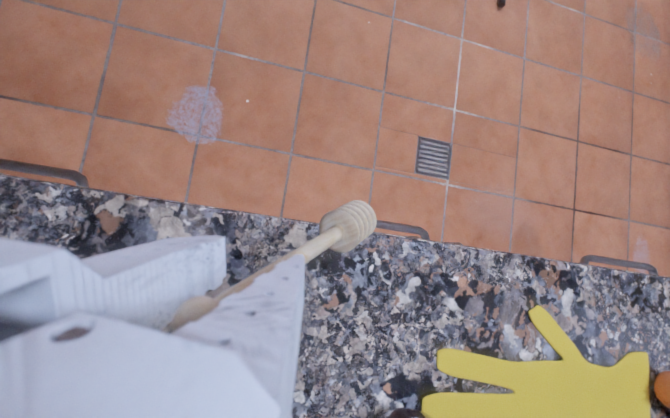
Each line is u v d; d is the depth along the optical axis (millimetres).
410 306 265
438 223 1255
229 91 1114
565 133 1435
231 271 236
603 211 1448
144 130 1041
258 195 1107
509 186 1344
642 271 1471
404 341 262
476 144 1324
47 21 1003
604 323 309
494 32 1392
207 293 231
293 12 1190
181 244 104
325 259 252
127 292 78
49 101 987
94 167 1000
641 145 1534
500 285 286
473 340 276
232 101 1113
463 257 280
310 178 1153
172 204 231
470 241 1281
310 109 1175
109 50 1039
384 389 255
